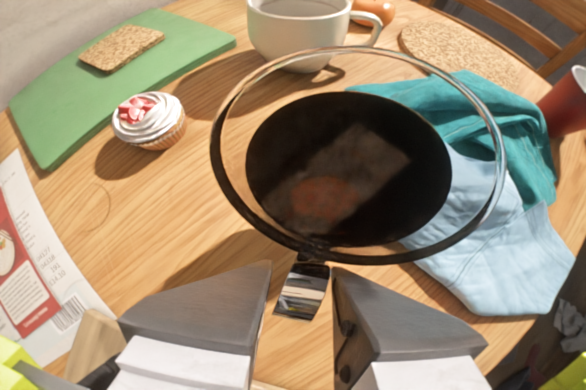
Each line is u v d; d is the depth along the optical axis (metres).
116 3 0.258
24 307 0.184
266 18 0.172
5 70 0.218
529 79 0.279
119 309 0.194
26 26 0.188
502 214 0.176
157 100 0.201
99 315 0.184
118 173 0.227
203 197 0.222
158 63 0.247
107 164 0.230
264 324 0.195
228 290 0.063
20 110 0.234
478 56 0.272
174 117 0.201
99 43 0.250
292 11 0.226
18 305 0.184
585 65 0.869
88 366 0.165
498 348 0.186
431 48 0.270
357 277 0.087
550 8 0.274
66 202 0.219
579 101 0.169
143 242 0.211
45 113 0.231
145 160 0.231
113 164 0.230
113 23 0.290
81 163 0.230
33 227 0.210
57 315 0.188
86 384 0.151
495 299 0.186
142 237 0.212
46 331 0.182
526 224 0.198
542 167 0.209
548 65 0.386
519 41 1.111
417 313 0.056
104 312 0.192
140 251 0.209
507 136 0.208
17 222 0.211
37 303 0.187
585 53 0.811
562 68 1.023
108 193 0.222
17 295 0.187
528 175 0.192
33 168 0.228
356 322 0.055
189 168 0.229
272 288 0.204
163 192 0.223
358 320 0.054
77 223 0.214
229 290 0.064
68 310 0.190
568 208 0.225
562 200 0.228
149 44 0.248
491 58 0.273
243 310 0.053
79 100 0.235
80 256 0.205
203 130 0.239
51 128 0.225
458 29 0.289
